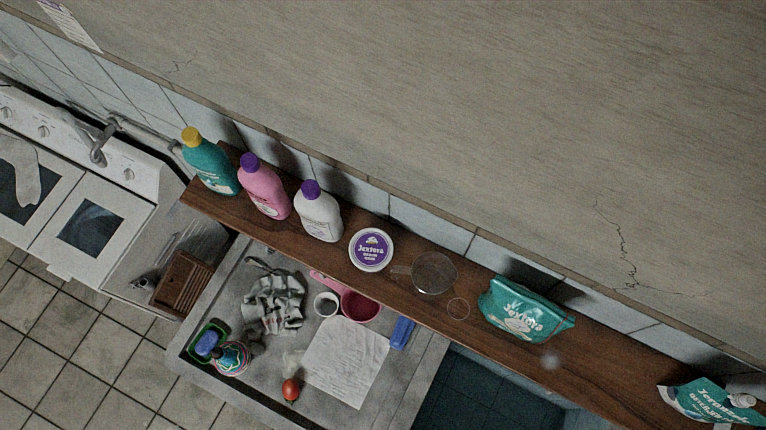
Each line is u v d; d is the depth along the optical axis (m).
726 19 0.436
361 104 0.861
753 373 1.062
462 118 0.755
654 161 0.637
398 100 0.795
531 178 0.809
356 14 0.663
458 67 0.658
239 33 0.848
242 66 0.949
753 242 0.683
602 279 1.012
